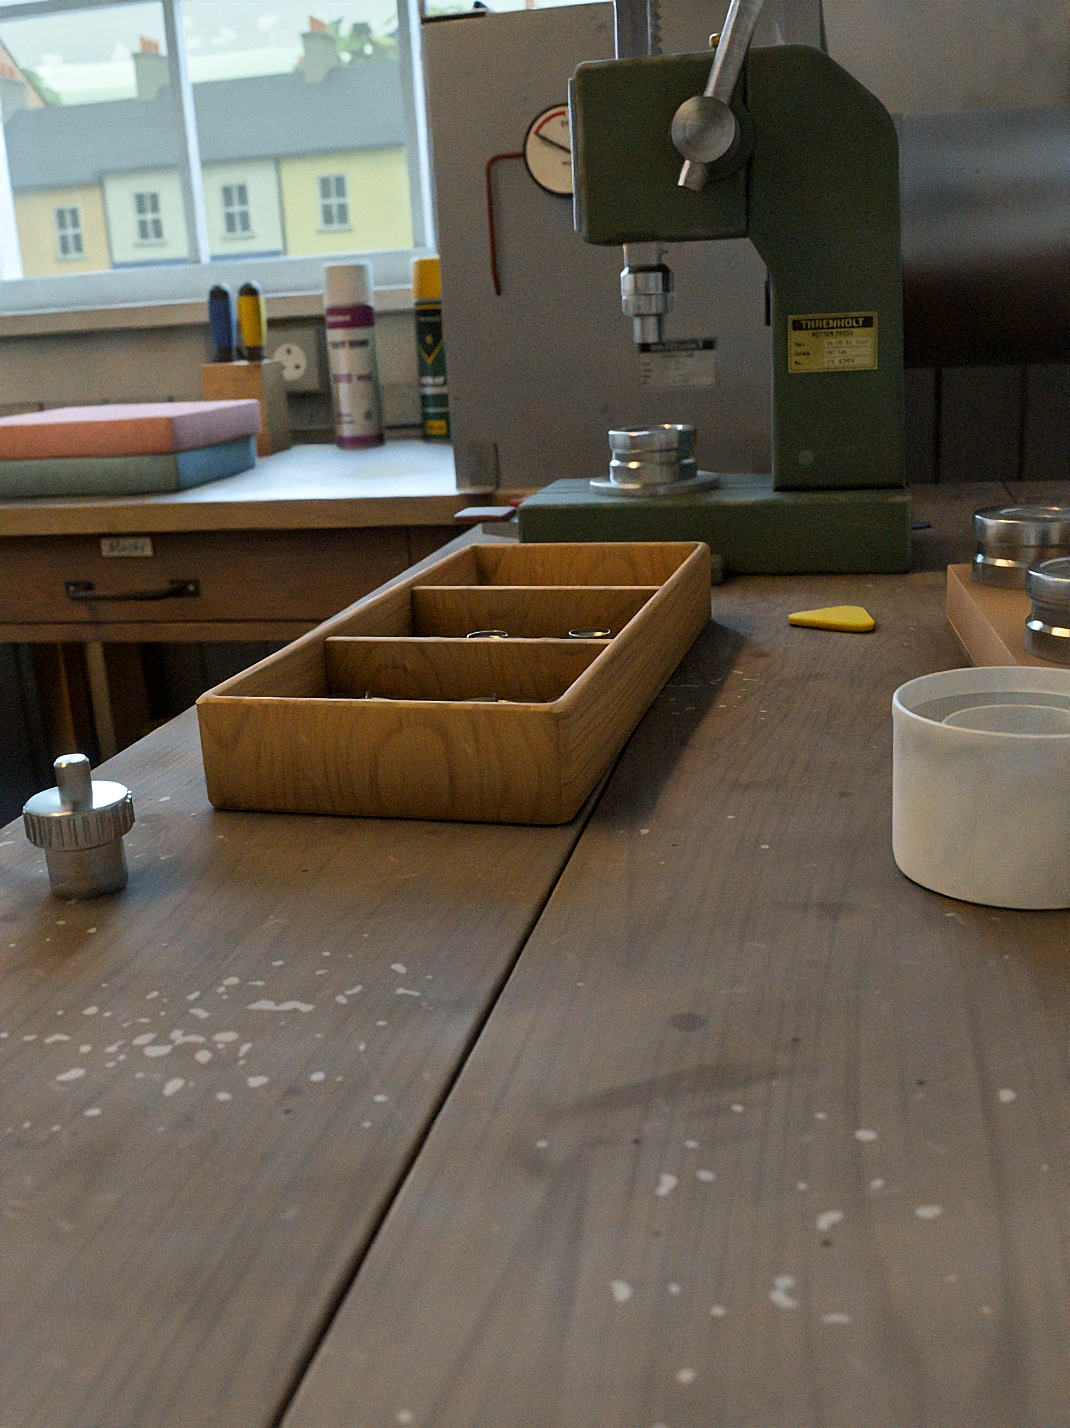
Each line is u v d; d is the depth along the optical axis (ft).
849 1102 0.948
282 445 6.108
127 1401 0.717
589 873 1.355
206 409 5.057
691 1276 0.788
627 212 2.654
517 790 1.473
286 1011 1.120
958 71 5.716
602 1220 0.841
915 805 1.261
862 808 1.480
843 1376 0.707
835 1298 0.763
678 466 2.815
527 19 4.056
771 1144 0.907
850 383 2.653
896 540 2.628
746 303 4.150
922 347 4.755
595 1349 0.736
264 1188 0.892
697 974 1.141
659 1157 0.900
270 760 1.544
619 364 4.282
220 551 4.728
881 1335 0.733
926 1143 0.897
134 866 1.438
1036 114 4.532
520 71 4.101
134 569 4.817
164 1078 1.029
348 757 1.516
